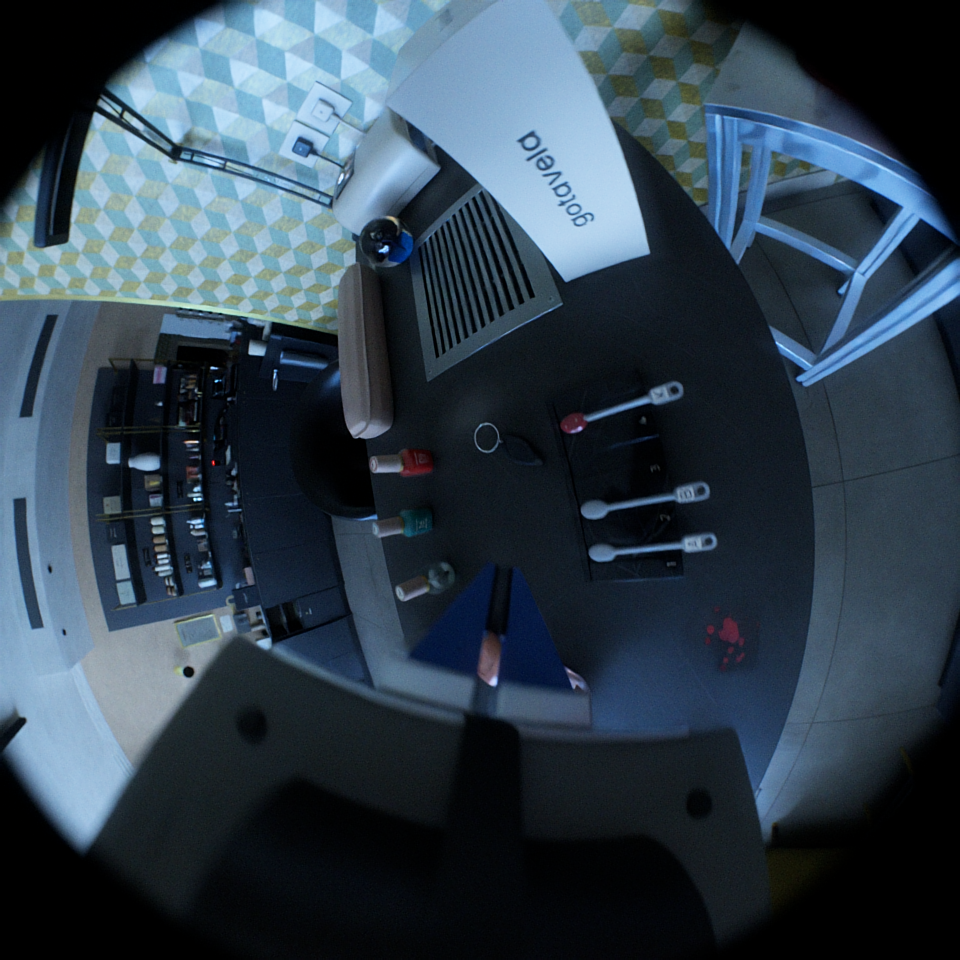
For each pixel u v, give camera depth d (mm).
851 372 309
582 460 189
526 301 214
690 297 130
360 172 251
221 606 1889
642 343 159
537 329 212
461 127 63
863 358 273
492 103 51
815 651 377
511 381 236
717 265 111
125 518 1246
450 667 67
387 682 59
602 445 176
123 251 238
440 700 57
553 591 224
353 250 589
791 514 103
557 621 222
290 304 716
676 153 300
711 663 133
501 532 258
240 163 216
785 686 92
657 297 145
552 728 53
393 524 283
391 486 381
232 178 256
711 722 125
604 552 178
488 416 257
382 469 266
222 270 472
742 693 113
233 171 221
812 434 421
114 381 1286
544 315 206
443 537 314
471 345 261
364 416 327
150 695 1101
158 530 1479
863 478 316
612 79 164
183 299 485
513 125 62
